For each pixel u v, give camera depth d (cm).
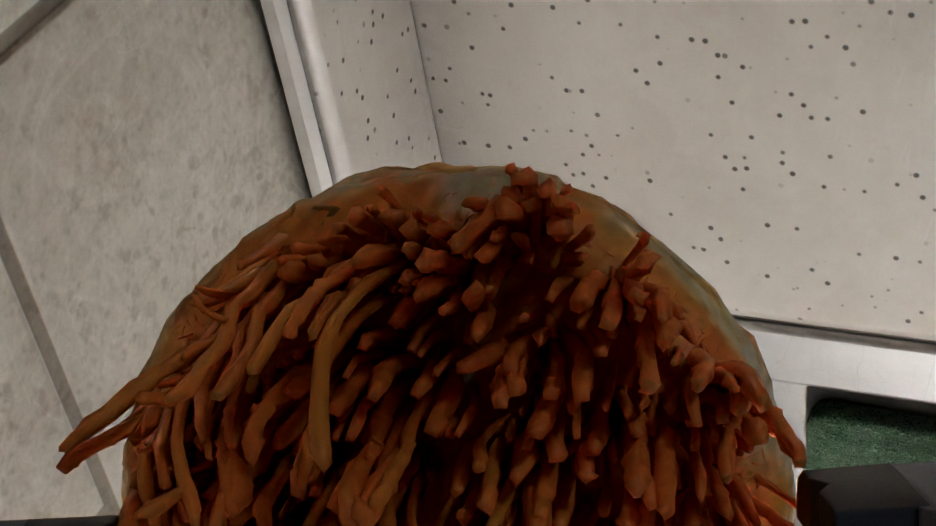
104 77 31.6
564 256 19.1
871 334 42.7
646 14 38.9
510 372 17.0
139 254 33.4
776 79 38.6
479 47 41.5
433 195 19.8
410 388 19.2
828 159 39.4
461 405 20.0
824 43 37.5
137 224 33.2
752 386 16.6
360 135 39.6
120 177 32.5
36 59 29.7
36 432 31.0
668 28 38.9
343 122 38.7
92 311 32.2
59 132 30.6
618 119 41.2
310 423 14.9
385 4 40.0
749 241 42.0
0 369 29.8
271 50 37.2
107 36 31.6
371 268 18.8
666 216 42.5
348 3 38.2
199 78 34.7
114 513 33.7
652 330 18.1
